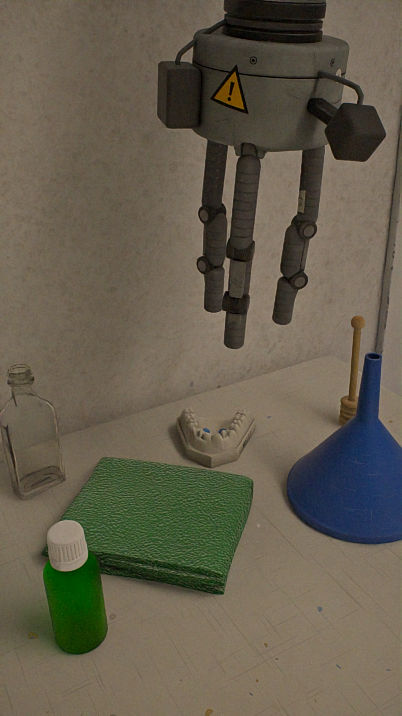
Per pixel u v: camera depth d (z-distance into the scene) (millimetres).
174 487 500
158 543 457
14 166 515
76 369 616
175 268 624
